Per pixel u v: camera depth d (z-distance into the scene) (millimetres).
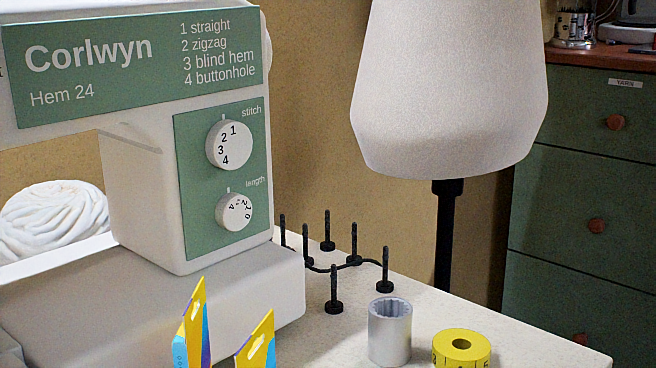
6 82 365
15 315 446
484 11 710
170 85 442
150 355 438
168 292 474
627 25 1430
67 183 643
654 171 1264
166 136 452
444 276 924
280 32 929
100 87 404
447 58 705
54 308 454
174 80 443
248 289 493
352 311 590
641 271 1333
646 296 1340
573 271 1440
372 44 743
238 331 495
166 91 440
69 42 383
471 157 749
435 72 707
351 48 1050
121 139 488
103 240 563
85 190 617
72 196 600
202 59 456
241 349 349
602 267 1390
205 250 499
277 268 515
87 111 402
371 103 740
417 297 613
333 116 1055
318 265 679
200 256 499
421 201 1314
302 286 540
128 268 512
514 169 1598
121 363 421
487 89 726
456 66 709
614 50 1334
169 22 430
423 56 705
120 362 421
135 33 414
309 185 1051
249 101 497
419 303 603
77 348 407
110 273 504
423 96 711
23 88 370
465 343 519
